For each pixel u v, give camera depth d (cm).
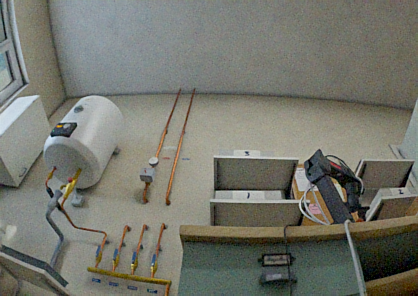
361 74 229.5
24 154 159.7
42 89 214.9
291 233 53.8
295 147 190.2
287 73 238.5
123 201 150.2
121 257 120.1
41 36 195.7
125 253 122.2
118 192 155.8
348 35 205.6
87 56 232.9
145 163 177.3
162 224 132.1
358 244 53.8
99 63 238.5
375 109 241.5
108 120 158.1
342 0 184.2
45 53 209.3
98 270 106.9
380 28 194.1
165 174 169.0
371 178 146.7
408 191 117.2
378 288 45.4
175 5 201.7
